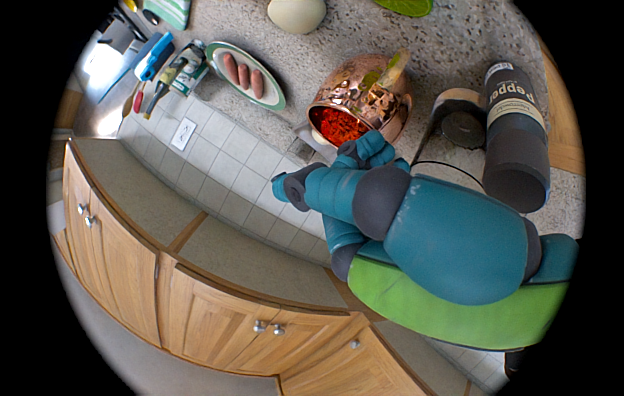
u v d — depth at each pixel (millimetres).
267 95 364
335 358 366
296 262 612
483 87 57
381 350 287
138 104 256
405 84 94
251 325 296
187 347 236
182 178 435
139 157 335
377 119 95
